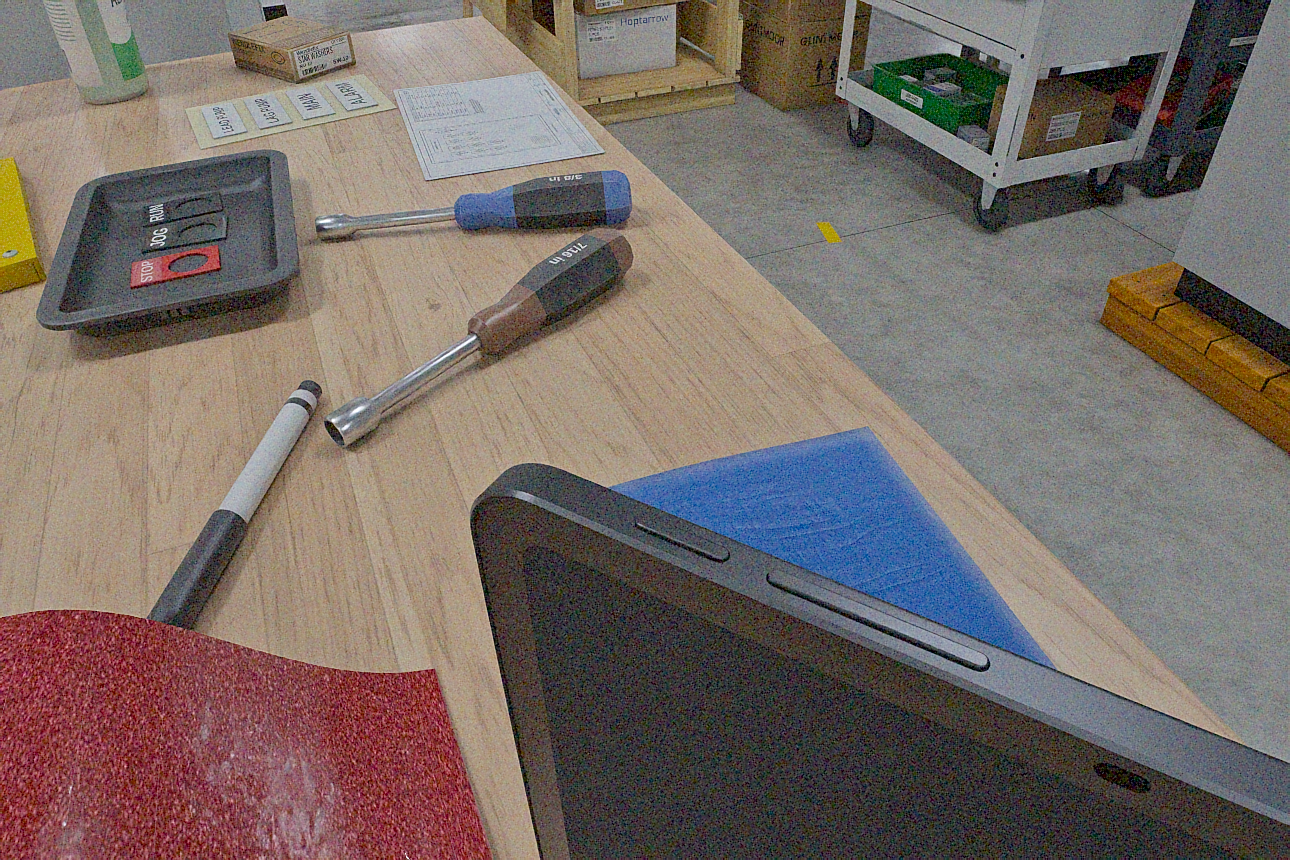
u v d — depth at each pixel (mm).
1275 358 1724
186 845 202
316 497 351
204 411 395
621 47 3008
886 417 387
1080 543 1510
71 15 667
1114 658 288
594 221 524
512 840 244
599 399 398
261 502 349
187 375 416
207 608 308
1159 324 1877
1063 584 313
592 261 447
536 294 427
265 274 445
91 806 196
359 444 376
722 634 94
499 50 801
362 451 373
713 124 3003
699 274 483
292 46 724
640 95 2961
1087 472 1648
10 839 183
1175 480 1628
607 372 414
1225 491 1603
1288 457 1673
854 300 2122
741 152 2815
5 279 477
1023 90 2095
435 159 607
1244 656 1322
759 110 3104
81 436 382
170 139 650
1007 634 295
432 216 517
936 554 323
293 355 428
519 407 394
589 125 653
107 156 629
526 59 778
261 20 1001
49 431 385
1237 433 1731
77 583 317
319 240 519
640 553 93
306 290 475
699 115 3070
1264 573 1449
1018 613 303
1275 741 1210
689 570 91
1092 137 2367
